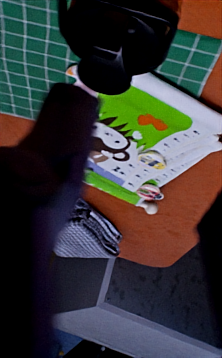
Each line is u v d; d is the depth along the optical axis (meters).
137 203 1.061
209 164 0.928
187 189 1.025
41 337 0.071
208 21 0.649
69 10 0.361
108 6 0.311
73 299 1.663
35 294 0.077
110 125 0.874
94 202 1.182
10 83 0.863
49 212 0.093
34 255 0.083
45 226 0.089
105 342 1.919
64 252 1.293
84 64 0.366
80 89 0.136
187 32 0.670
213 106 0.787
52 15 0.704
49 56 0.780
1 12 0.724
